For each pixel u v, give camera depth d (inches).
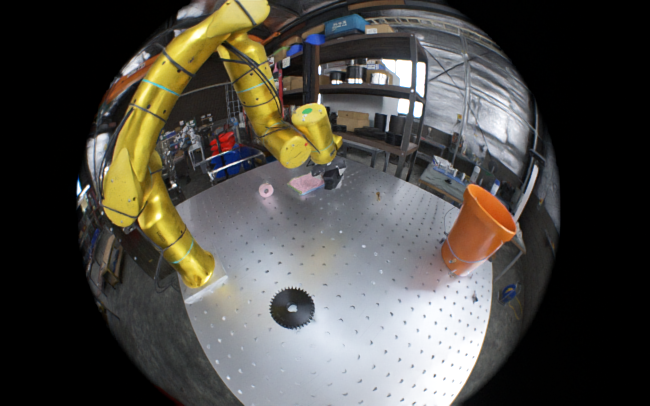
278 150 14.24
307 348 10.10
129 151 3.24
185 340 22.12
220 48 5.58
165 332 20.02
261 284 15.51
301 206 27.22
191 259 12.37
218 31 2.77
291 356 9.31
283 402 4.77
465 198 12.62
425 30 40.35
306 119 13.31
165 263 38.28
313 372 8.23
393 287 15.01
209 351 7.67
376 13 54.06
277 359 8.88
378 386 5.98
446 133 101.02
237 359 7.99
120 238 18.07
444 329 9.13
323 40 34.98
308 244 20.54
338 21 23.61
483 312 8.06
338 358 9.20
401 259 18.06
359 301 14.09
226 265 17.01
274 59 53.98
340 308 13.57
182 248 11.18
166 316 25.68
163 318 24.24
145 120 3.38
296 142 13.96
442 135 105.48
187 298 11.49
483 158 76.60
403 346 9.16
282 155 14.17
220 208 26.63
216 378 15.38
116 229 16.15
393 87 29.04
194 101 273.24
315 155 18.29
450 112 86.34
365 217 24.94
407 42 18.87
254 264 17.62
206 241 19.85
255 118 13.22
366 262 18.13
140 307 20.56
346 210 26.39
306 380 7.24
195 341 23.67
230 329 10.58
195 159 139.58
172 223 9.98
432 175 40.14
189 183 109.30
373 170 40.48
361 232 22.27
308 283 15.98
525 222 35.09
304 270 17.34
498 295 24.74
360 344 10.23
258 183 34.20
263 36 154.61
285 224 23.57
